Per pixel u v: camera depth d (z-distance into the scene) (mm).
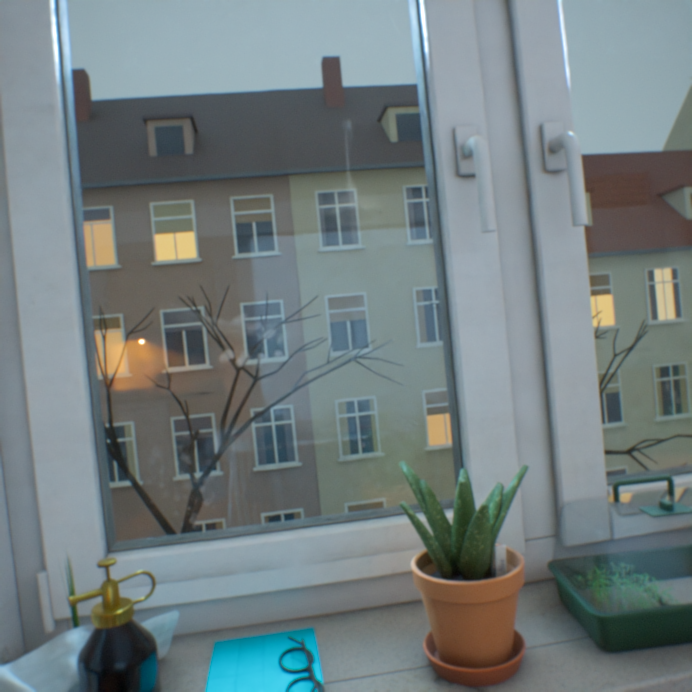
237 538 770
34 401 719
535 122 800
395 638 702
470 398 789
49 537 722
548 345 805
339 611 787
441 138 783
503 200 814
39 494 720
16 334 735
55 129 722
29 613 737
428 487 664
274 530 779
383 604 794
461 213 787
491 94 812
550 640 661
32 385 719
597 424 812
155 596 738
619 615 604
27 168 718
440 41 783
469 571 602
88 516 728
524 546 802
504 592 579
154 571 738
